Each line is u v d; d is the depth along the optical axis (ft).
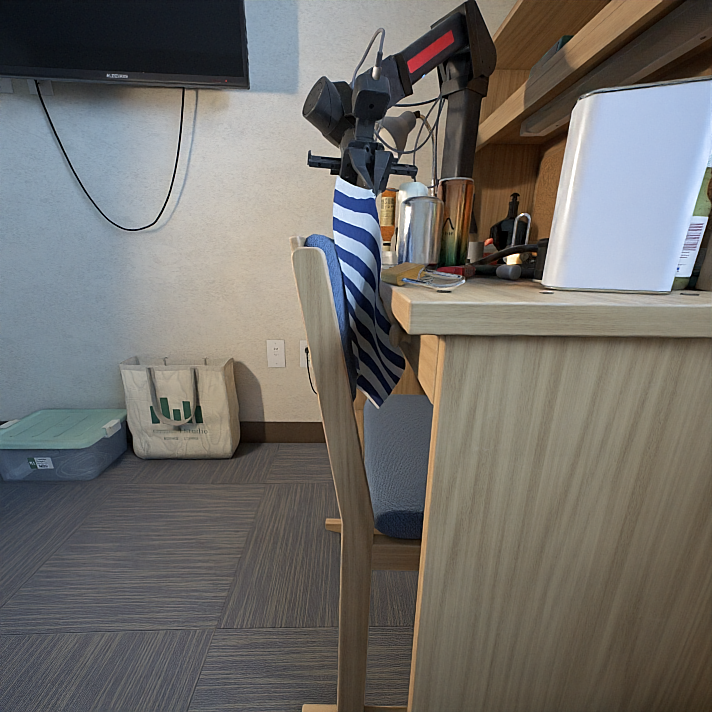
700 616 1.319
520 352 1.006
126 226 4.130
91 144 3.883
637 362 1.023
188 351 4.582
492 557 1.220
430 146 3.962
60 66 3.266
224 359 4.483
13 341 4.491
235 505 3.766
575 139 1.125
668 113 1.023
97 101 3.771
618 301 0.971
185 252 4.227
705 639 1.353
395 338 1.469
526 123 3.135
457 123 2.307
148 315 4.435
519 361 1.014
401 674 2.305
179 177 3.994
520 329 0.946
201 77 3.312
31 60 3.249
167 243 4.193
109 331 4.482
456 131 2.320
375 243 1.700
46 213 4.072
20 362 4.572
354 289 1.720
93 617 2.629
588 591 1.274
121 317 4.435
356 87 1.583
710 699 1.450
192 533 3.392
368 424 2.467
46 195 4.019
